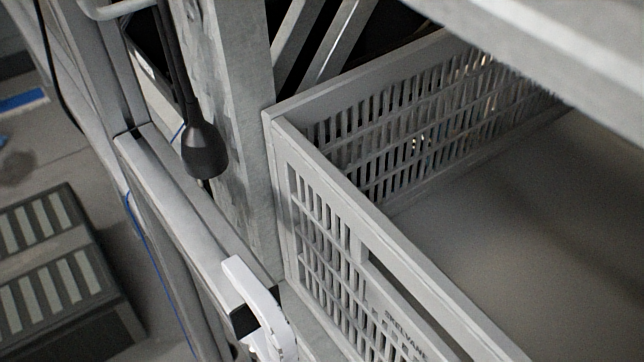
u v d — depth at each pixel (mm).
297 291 567
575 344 516
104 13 330
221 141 422
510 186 650
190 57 429
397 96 498
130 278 1988
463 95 565
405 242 330
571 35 144
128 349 1804
